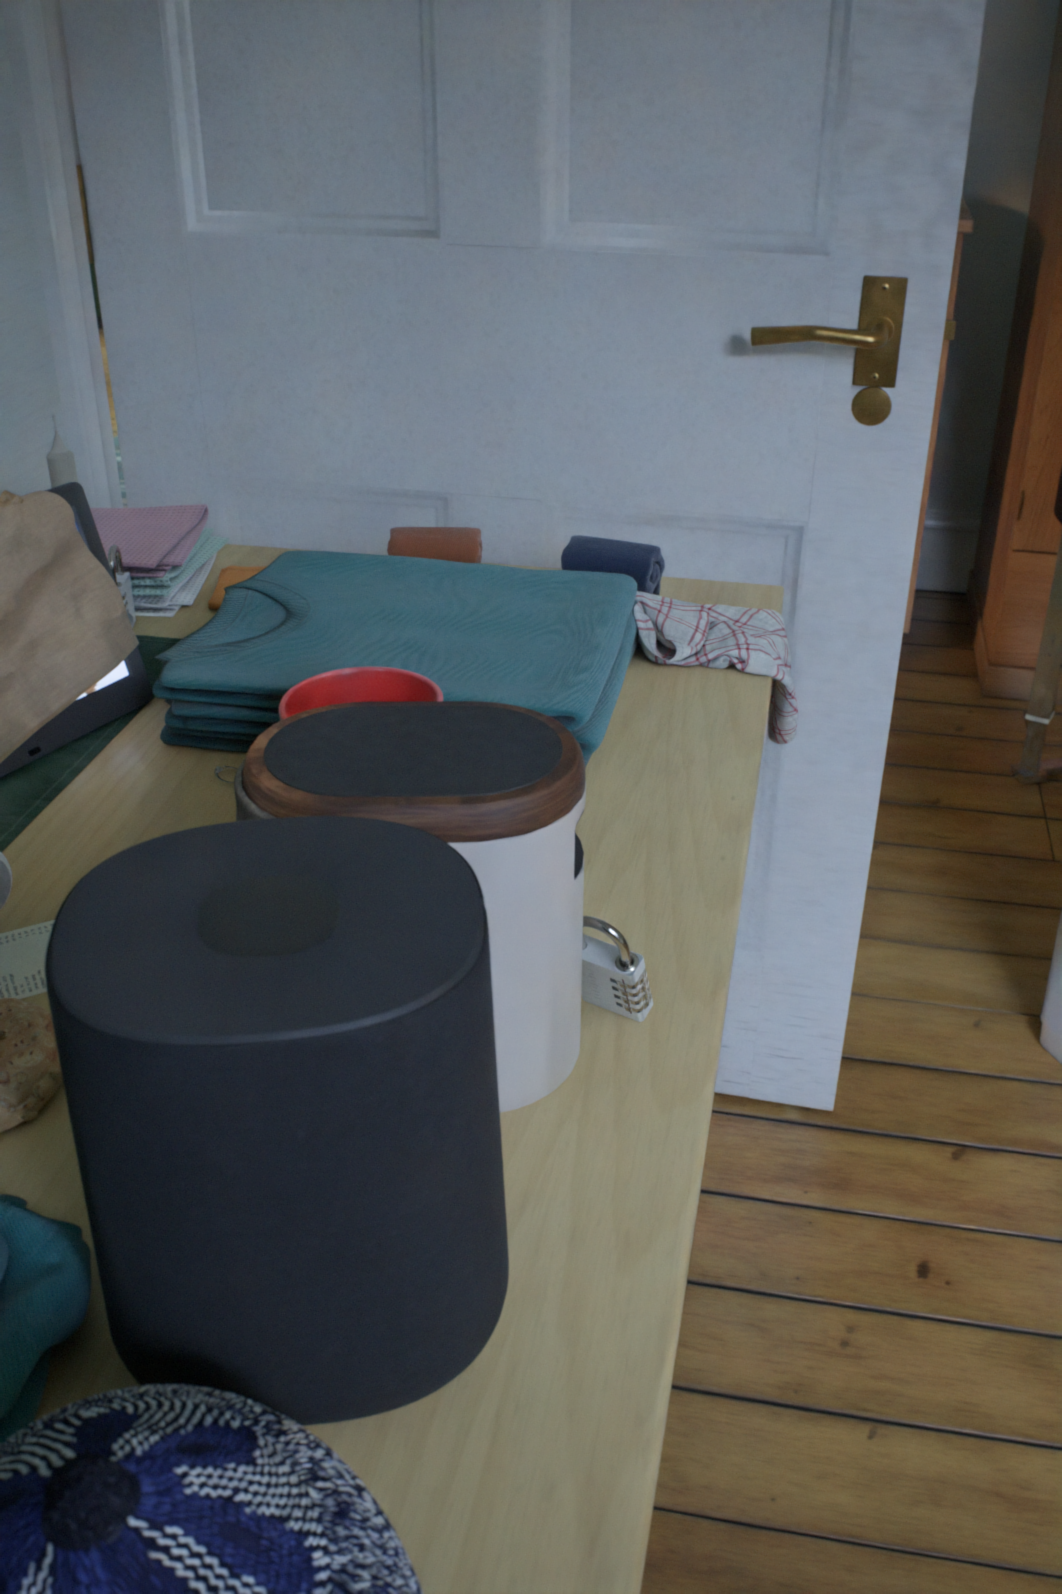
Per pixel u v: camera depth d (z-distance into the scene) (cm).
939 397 273.8
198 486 160.9
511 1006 69.9
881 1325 155.7
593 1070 76.2
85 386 149.4
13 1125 71.4
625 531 153.2
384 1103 48.2
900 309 133.4
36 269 141.1
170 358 153.9
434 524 158.1
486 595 118.6
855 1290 160.0
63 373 147.0
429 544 132.5
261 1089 46.7
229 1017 46.7
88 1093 48.2
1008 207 298.1
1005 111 289.0
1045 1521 135.1
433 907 52.3
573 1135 71.9
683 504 148.5
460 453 151.6
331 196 142.7
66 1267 59.5
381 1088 47.9
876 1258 164.1
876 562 146.7
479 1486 54.9
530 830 65.3
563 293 140.6
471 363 146.4
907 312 133.8
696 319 138.8
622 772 104.5
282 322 148.9
